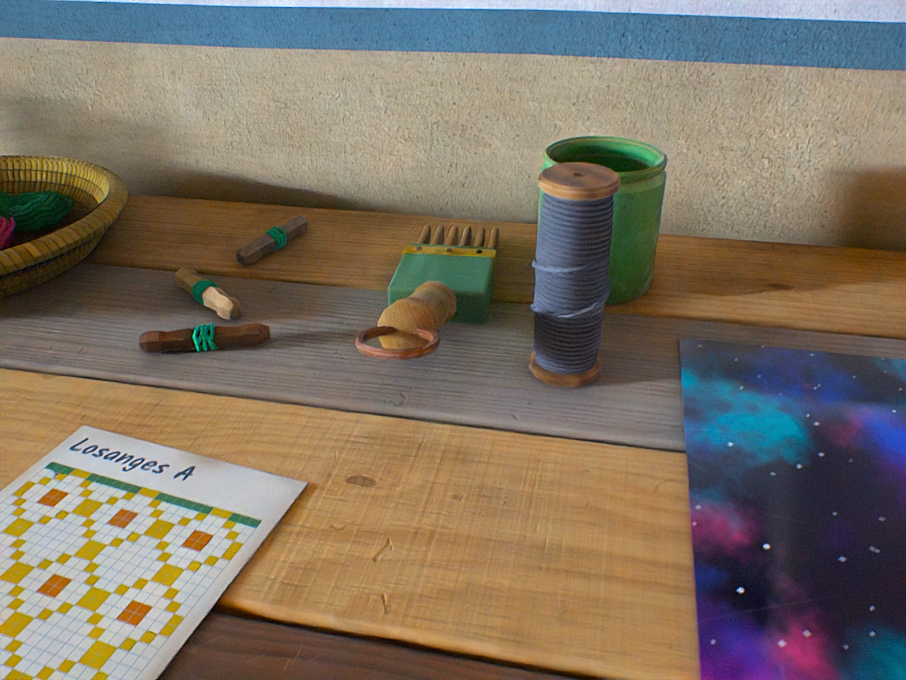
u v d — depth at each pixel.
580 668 0.314
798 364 0.495
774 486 0.398
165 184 0.784
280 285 0.602
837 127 0.623
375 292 0.590
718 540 0.366
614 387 0.479
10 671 0.311
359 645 0.322
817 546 0.362
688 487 0.400
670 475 0.410
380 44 0.666
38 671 0.311
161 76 0.725
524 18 0.630
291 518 0.385
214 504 0.392
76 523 0.382
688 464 0.413
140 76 0.729
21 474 0.415
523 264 0.629
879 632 0.321
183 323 0.553
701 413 0.451
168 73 0.722
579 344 0.464
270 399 0.478
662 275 0.610
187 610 0.336
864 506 0.385
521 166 0.695
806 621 0.327
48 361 0.511
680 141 0.655
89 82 0.743
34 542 0.371
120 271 0.626
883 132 0.618
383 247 0.660
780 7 0.589
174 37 0.702
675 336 0.531
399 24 0.654
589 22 0.622
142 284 0.605
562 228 0.427
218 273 0.625
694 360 0.500
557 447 0.430
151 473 0.413
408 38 0.658
